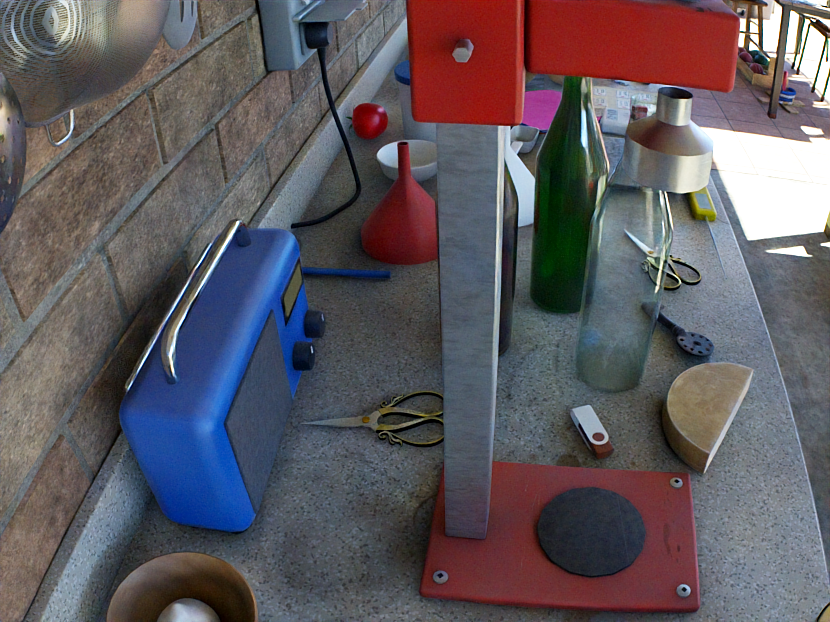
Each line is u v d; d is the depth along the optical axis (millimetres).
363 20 1263
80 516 493
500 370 711
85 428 517
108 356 555
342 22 1129
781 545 517
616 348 728
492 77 302
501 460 619
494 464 601
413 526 567
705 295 793
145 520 574
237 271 594
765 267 2376
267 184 880
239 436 505
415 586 522
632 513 545
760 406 647
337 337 762
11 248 413
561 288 814
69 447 491
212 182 720
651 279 813
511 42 290
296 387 671
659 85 1362
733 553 518
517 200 912
